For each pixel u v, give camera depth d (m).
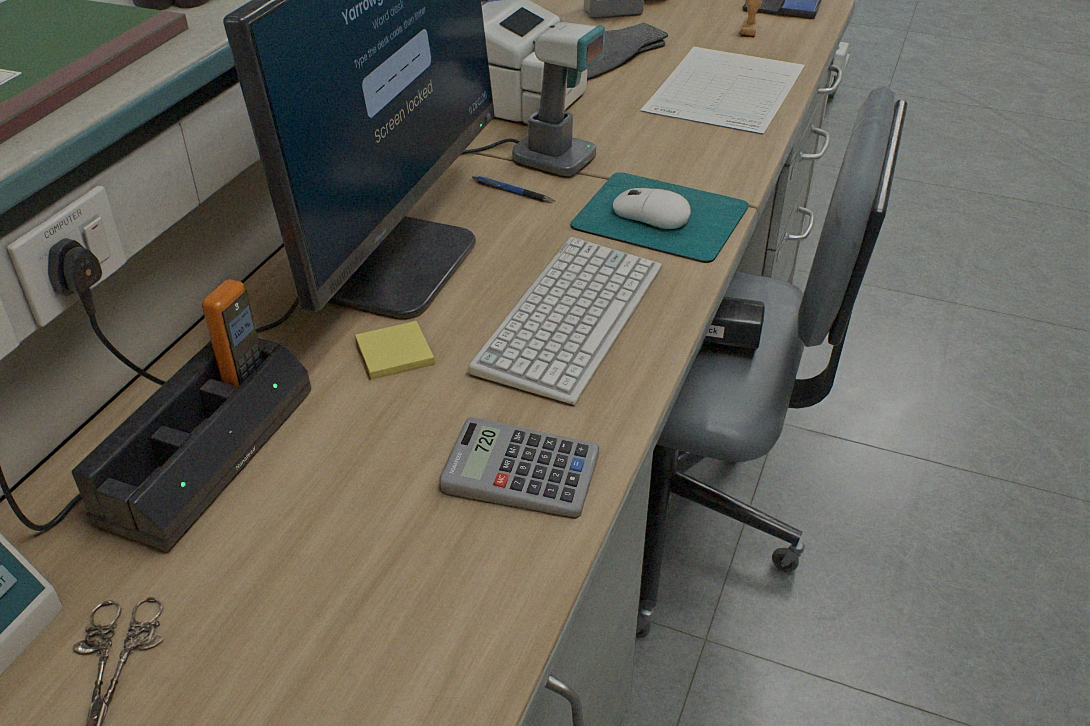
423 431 1.096
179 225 1.177
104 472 0.950
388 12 1.120
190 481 0.979
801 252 2.716
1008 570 1.882
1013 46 3.802
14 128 0.893
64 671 0.865
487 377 1.154
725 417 1.514
